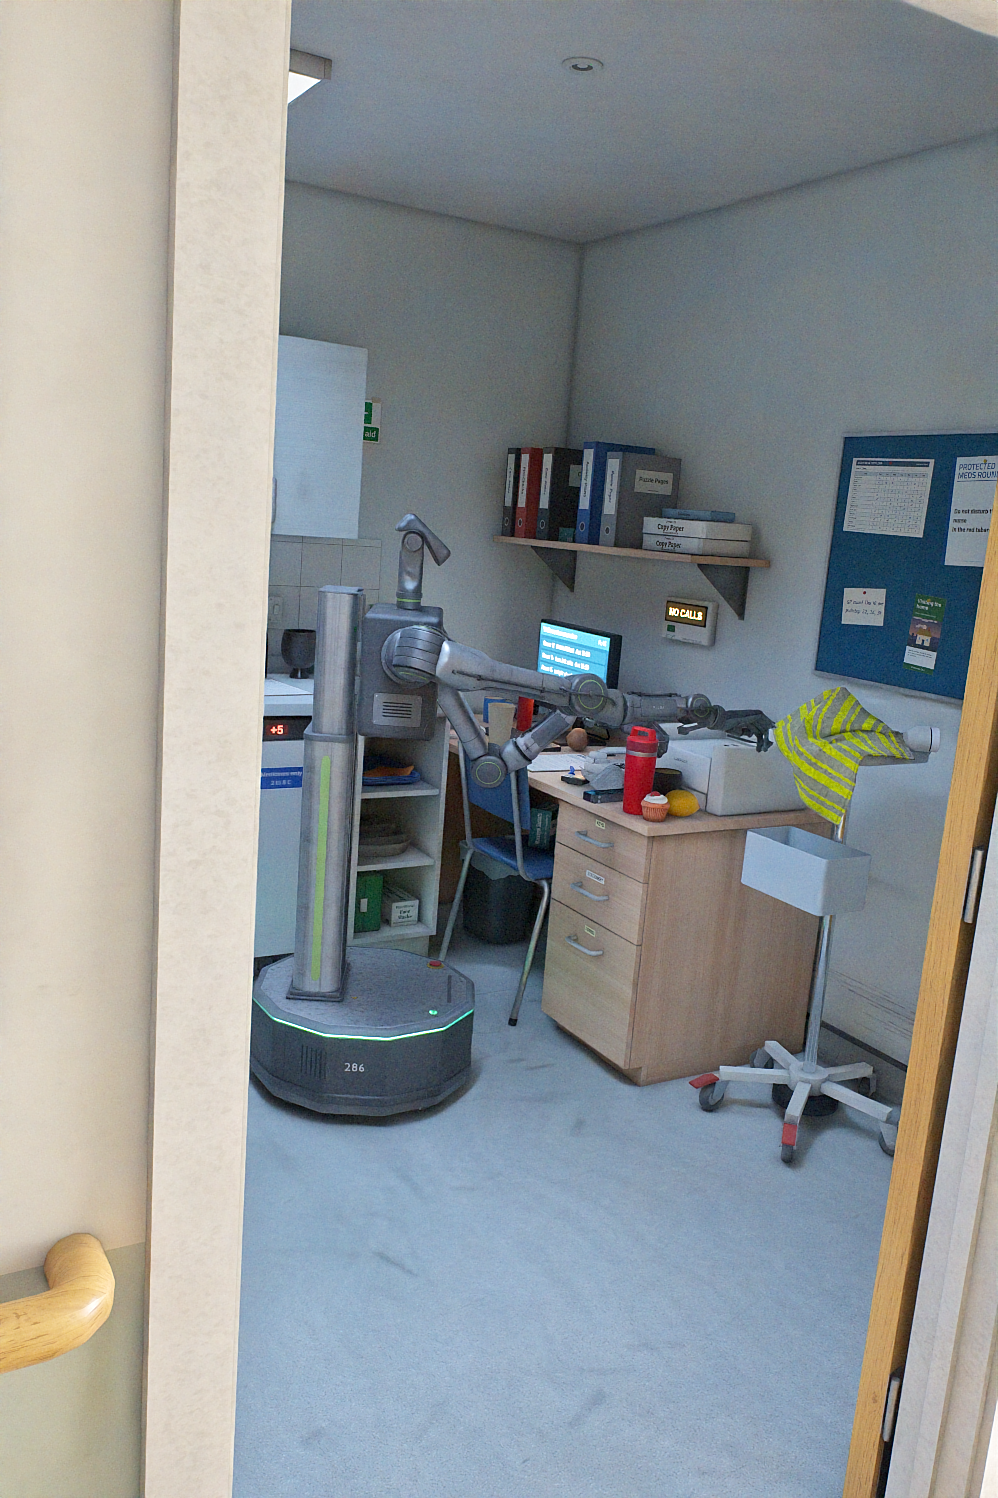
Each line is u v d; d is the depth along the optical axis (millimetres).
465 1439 1966
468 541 4459
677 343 3993
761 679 3696
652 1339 2243
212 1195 954
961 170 3017
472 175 3651
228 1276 976
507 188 3765
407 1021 2937
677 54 2605
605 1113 3093
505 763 3376
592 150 3318
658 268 4068
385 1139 2882
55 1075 888
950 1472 1667
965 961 1655
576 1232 2564
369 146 3438
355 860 3811
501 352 4370
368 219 4025
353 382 3781
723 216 3780
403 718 2831
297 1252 2422
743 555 3632
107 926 885
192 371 818
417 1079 2943
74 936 874
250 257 821
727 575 3699
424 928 4018
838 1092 3055
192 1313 966
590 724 3228
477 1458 1928
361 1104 2900
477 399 4360
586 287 4434
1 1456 928
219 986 920
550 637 4271
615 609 4339
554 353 4479
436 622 2792
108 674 848
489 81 2853
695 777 3301
